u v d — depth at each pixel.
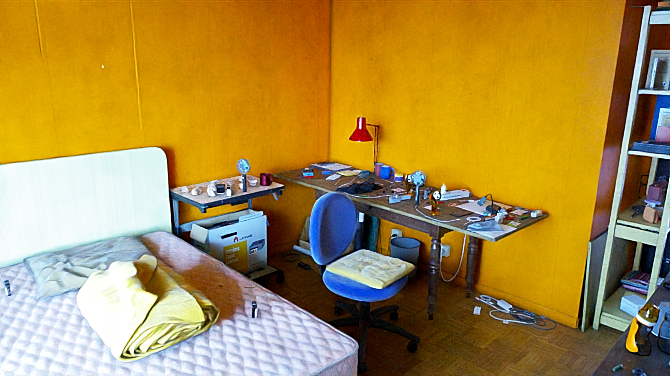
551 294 3.350
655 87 3.049
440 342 3.086
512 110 3.325
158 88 3.350
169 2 3.293
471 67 3.480
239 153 3.912
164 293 2.102
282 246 4.413
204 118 3.637
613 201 3.060
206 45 3.539
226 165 3.848
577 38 2.971
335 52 4.357
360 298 2.779
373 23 4.014
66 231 3.020
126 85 3.197
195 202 3.220
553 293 3.339
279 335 2.177
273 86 4.023
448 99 3.651
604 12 2.848
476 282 3.745
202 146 3.669
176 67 3.412
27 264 2.789
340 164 4.431
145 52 3.243
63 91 2.945
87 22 2.966
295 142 4.302
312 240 2.845
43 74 2.855
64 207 2.985
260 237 3.775
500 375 2.778
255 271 3.764
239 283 2.653
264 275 3.704
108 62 3.093
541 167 3.253
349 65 4.269
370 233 4.345
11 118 2.785
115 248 2.892
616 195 3.042
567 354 2.983
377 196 3.550
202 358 1.996
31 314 2.319
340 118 4.448
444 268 3.929
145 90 3.290
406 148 3.992
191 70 3.494
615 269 3.561
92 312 2.137
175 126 3.488
